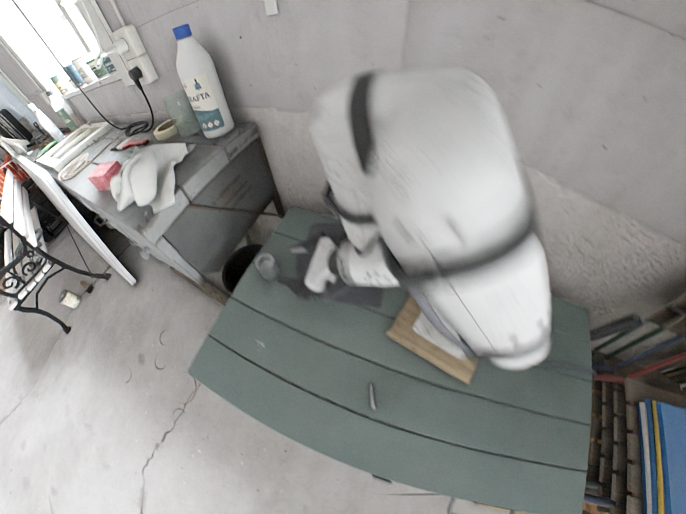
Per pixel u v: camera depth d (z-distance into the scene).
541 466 0.285
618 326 0.351
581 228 0.379
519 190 0.076
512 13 0.180
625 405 0.322
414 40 0.267
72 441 0.633
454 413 0.368
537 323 0.118
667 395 0.284
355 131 0.160
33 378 0.765
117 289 1.115
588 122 0.231
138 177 0.337
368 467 0.326
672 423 0.219
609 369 0.390
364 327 0.469
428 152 0.078
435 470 0.313
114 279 1.154
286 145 0.569
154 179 0.373
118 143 0.563
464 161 0.073
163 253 0.409
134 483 0.589
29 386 0.736
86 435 0.662
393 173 0.088
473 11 0.199
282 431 0.363
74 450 0.613
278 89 0.429
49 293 1.094
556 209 0.382
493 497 0.270
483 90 0.105
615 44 0.143
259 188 0.673
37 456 0.555
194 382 0.866
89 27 0.504
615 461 0.266
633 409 0.290
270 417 0.376
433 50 0.269
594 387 0.413
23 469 0.505
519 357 0.145
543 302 0.108
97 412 0.731
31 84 0.698
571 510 0.227
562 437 0.306
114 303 1.064
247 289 0.519
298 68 0.373
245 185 0.608
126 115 0.680
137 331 0.979
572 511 0.225
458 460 0.318
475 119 0.079
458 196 0.077
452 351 0.415
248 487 0.645
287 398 0.396
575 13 0.144
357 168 0.192
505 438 0.328
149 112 0.622
